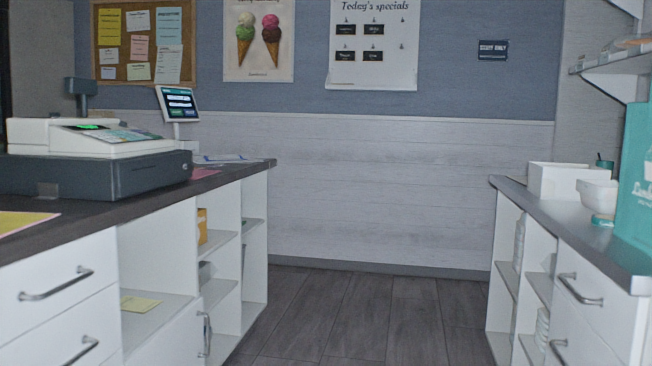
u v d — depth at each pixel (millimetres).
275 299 2868
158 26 3432
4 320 792
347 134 3305
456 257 3290
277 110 3376
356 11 3166
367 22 3163
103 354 1080
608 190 1230
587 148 2994
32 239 821
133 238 1642
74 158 1163
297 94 3334
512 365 1678
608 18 2862
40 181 1175
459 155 3189
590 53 2910
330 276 3309
